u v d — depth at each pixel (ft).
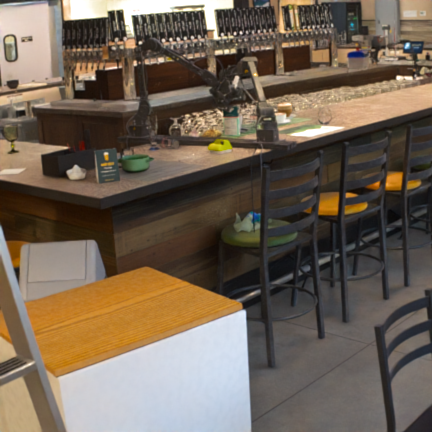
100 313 9.051
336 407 11.578
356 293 16.102
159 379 8.420
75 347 8.149
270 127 13.411
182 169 12.178
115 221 12.223
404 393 11.818
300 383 12.425
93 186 11.401
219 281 13.638
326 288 16.501
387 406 7.913
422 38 49.481
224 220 14.176
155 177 11.724
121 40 21.594
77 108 22.290
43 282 10.951
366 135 17.466
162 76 24.973
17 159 14.051
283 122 15.909
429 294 8.622
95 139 21.930
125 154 13.779
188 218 13.464
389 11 49.949
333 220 14.400
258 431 11.062
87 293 9.719
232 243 13.128
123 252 12.441
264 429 11.106
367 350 13.429
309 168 12.634
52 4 36.166
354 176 17.295
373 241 19.167
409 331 8.496
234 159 12.726
